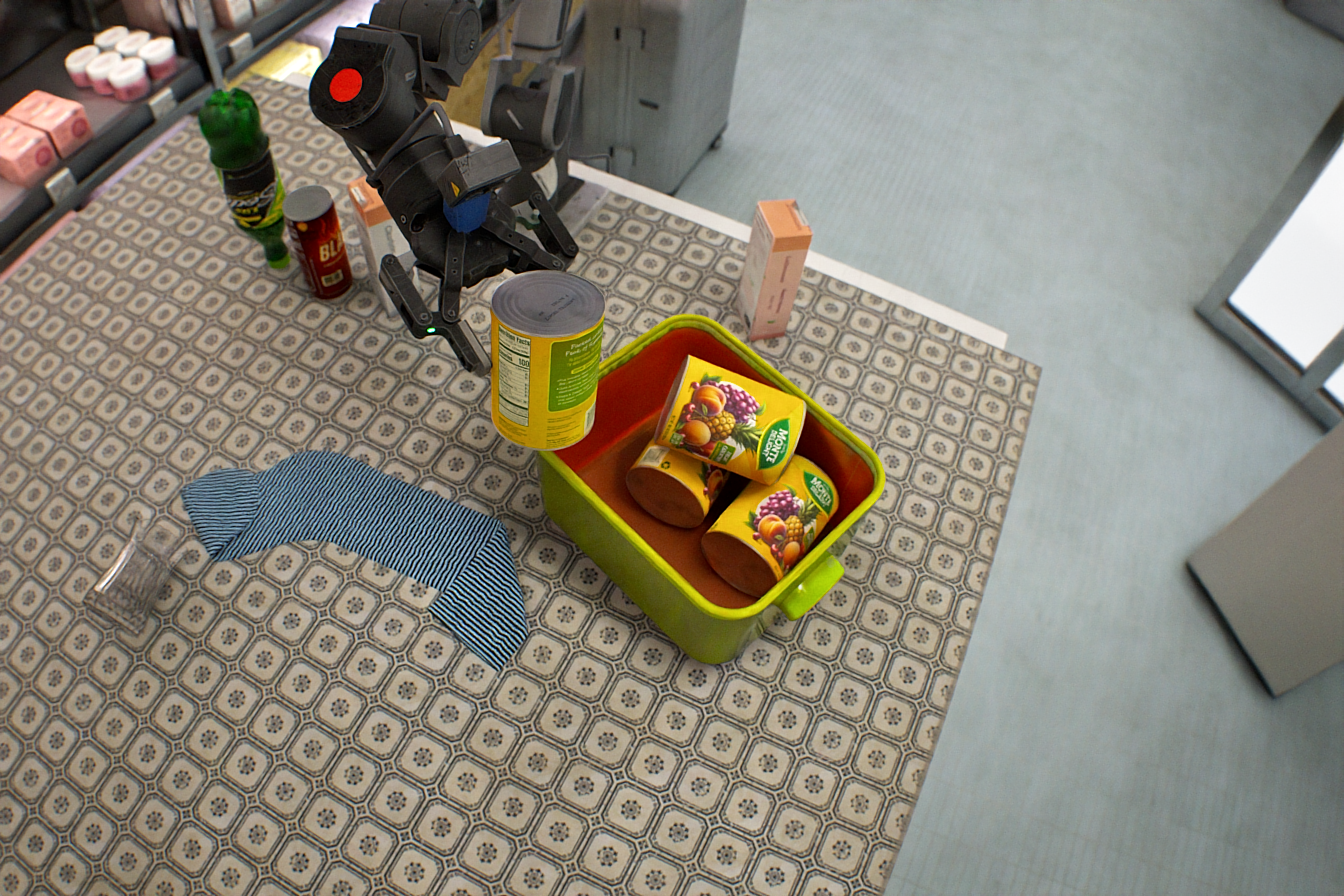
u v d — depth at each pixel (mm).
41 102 1098
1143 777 1501
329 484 757
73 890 530
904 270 2217
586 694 678
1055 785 1485
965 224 2358
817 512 710
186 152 1009
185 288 876
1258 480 1948
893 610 744
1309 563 1425
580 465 782
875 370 897
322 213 791
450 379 839
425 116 528
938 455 844
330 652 672
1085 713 1571
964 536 794
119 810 573
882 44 2903
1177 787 1491
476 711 660
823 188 2375
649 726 668
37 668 624
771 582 690
